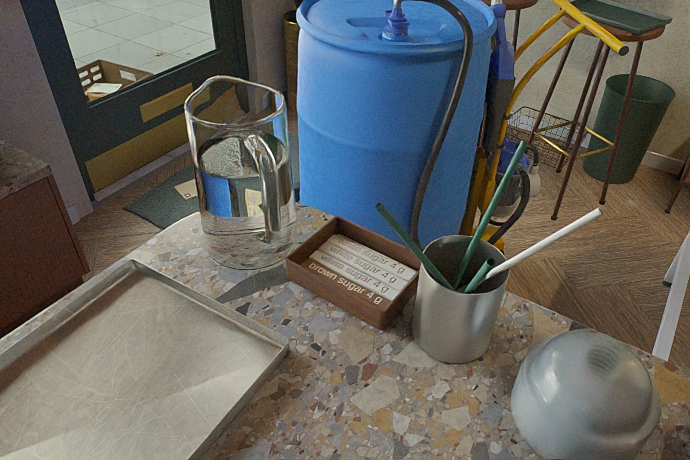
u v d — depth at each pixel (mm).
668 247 2055
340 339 493
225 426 419
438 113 1288
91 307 516
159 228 2086
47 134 1881
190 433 418
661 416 438
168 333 493
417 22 1292
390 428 425
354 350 483
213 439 410
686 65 2213
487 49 1321
